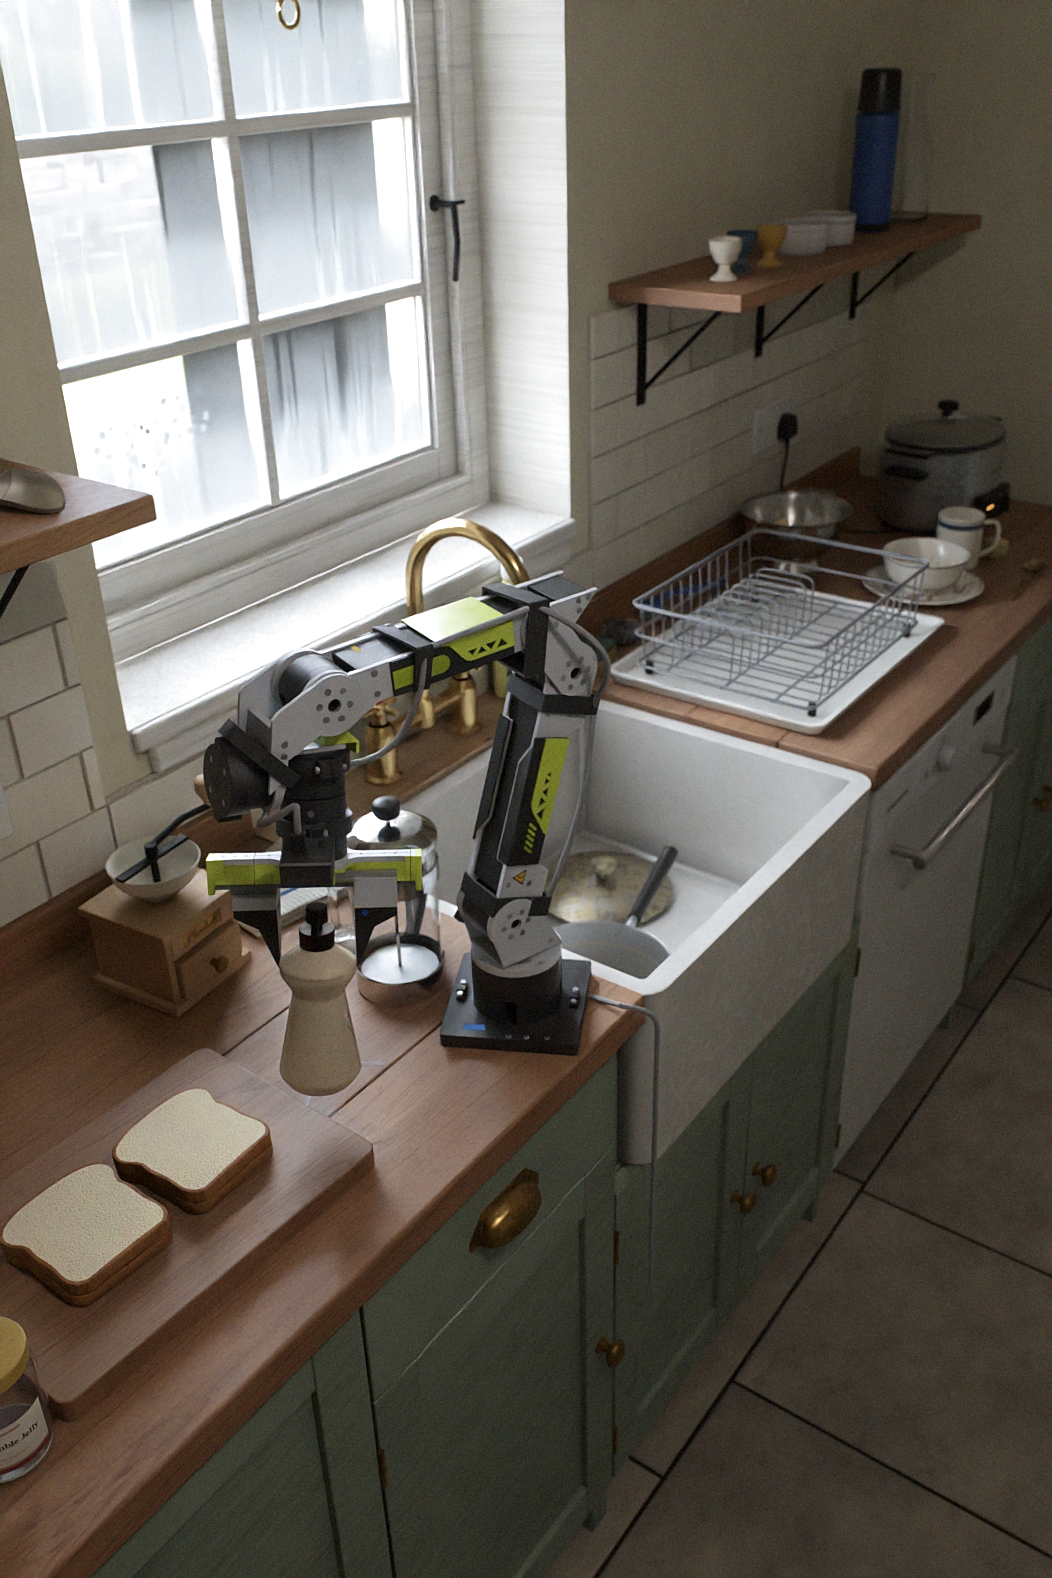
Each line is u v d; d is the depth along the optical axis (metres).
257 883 1.212
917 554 2.506
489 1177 1.307
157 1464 1.015
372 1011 1.469
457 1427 1.447
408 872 1.220
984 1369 2.125
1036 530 2.738
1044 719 2.682
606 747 2.140
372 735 1.869
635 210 2.139
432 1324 1.322
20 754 1.469
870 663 2.147
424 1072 1.383
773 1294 2.258
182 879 1.444
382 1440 1.304
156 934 1.423
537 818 1.326
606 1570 1.866
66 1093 1.368
